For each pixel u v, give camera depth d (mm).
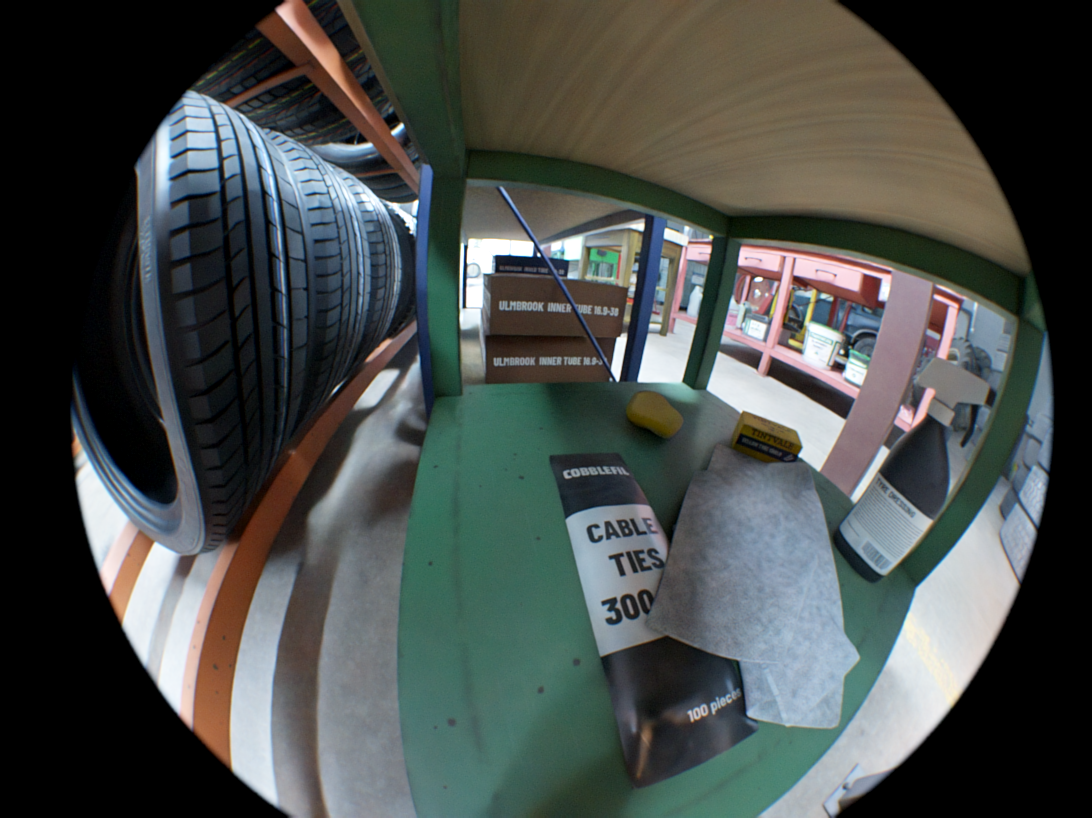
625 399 509
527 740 84
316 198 215
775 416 1005
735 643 124
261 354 164
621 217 641
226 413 124
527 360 666
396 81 75
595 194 361
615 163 314
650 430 416
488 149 286
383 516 422
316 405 373
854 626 113
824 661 92
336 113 284
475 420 391
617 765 69
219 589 105
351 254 326
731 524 219
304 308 232
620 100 155
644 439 391
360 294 392
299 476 337
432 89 95
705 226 426
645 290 581
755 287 3953
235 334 124
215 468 117
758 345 1574
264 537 217
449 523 228
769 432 341
